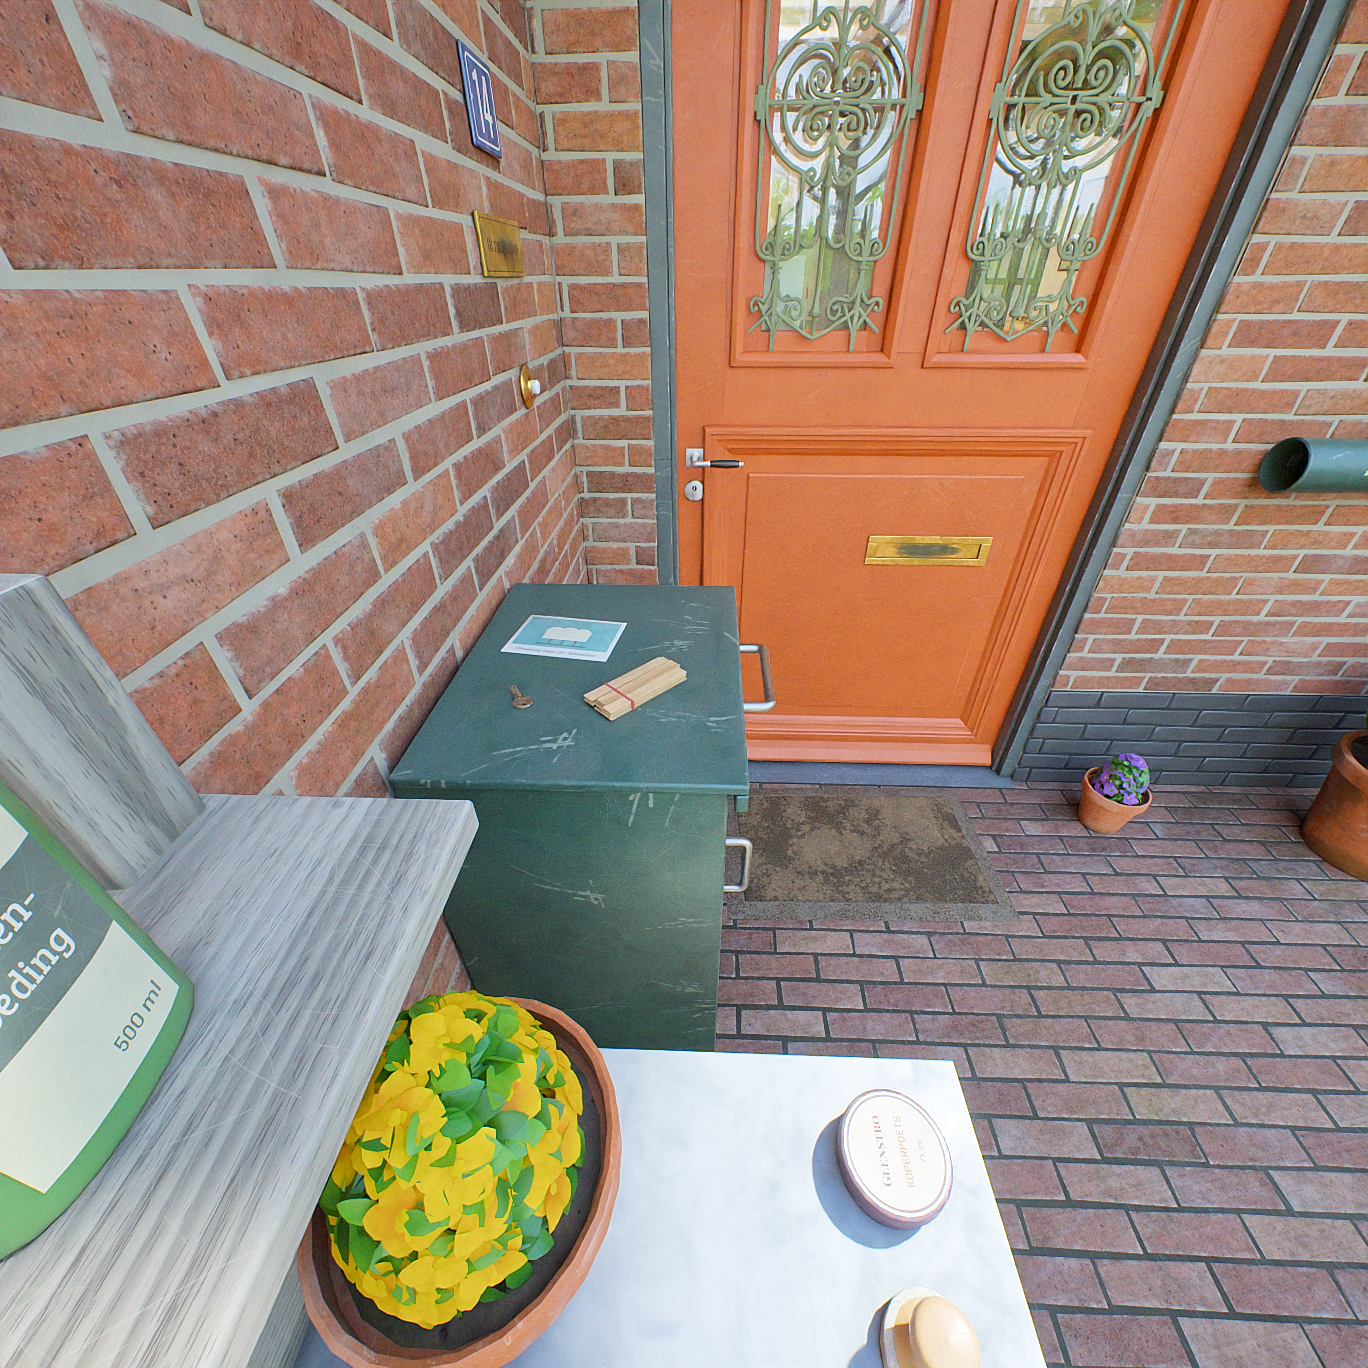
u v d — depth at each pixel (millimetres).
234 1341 164
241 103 407
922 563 1656
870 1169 430
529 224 1049
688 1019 879
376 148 572
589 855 663
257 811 318
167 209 356
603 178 1130
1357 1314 978
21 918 167
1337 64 1010
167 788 297
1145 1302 989
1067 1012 1381
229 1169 190
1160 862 1735
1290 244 1153
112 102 324
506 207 929
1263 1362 934
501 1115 279
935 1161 434
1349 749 1658
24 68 281
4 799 169
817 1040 1331
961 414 1430
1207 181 1169
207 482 386
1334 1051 1310
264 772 442
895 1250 415
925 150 1148
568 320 1266
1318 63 1021
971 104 1117
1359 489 1307
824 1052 1309
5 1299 166
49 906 175
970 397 1407
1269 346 1254
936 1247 416
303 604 479
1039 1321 971
